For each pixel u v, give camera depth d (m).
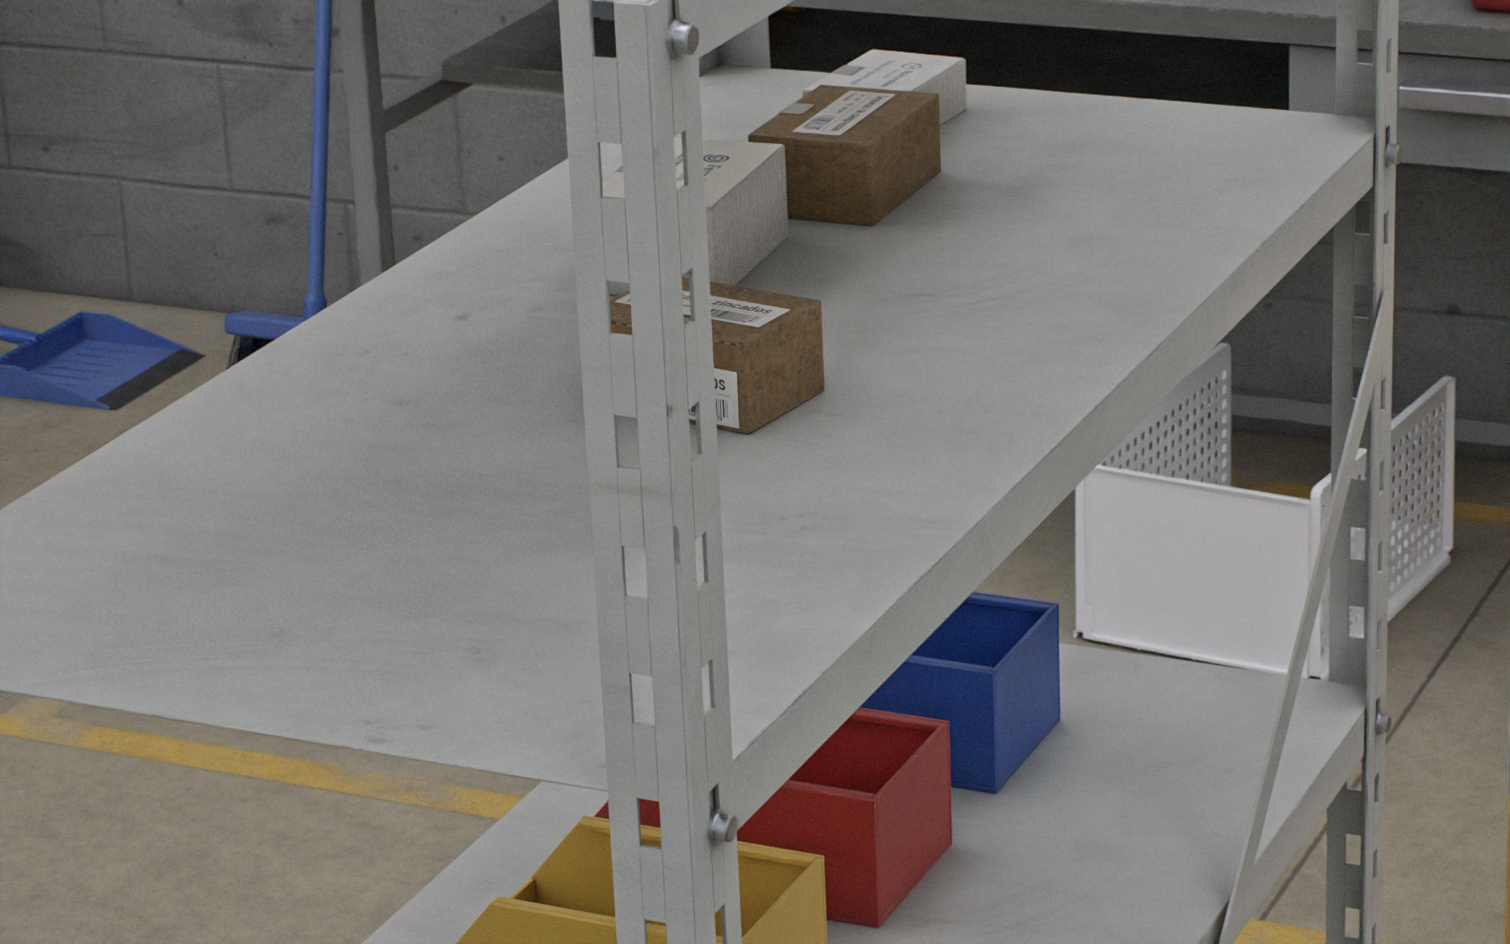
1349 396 2.277
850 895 2.081
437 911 2.121
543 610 1.610
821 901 2.003
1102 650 2.402
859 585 1.620
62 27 5.966
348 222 5.872
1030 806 2.208
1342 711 2.306
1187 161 2.148
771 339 1.788
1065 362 1.858
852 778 2.178
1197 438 4.948
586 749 1.485
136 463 1.787
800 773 2.191
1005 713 2.222
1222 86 4.792
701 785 1.440
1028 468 1.734
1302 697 2.327
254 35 5.825
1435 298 5.189
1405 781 4.354
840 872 2.078
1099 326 1.903
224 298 6.018
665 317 1.367
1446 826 4.248
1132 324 1.904
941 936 2.070
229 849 4.323
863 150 2.050
